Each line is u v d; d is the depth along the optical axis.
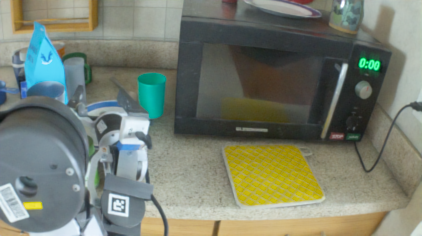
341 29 0.686
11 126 0.191
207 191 0.600
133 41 0.997
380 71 0.659
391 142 0.710
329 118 0.672
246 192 0.595
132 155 0.437
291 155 0.710
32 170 0.204
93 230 0.278
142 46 1.010
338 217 0.664
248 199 0.580
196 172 0.643
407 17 0.652
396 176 0.674
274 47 0.619
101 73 0.990
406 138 0.657
